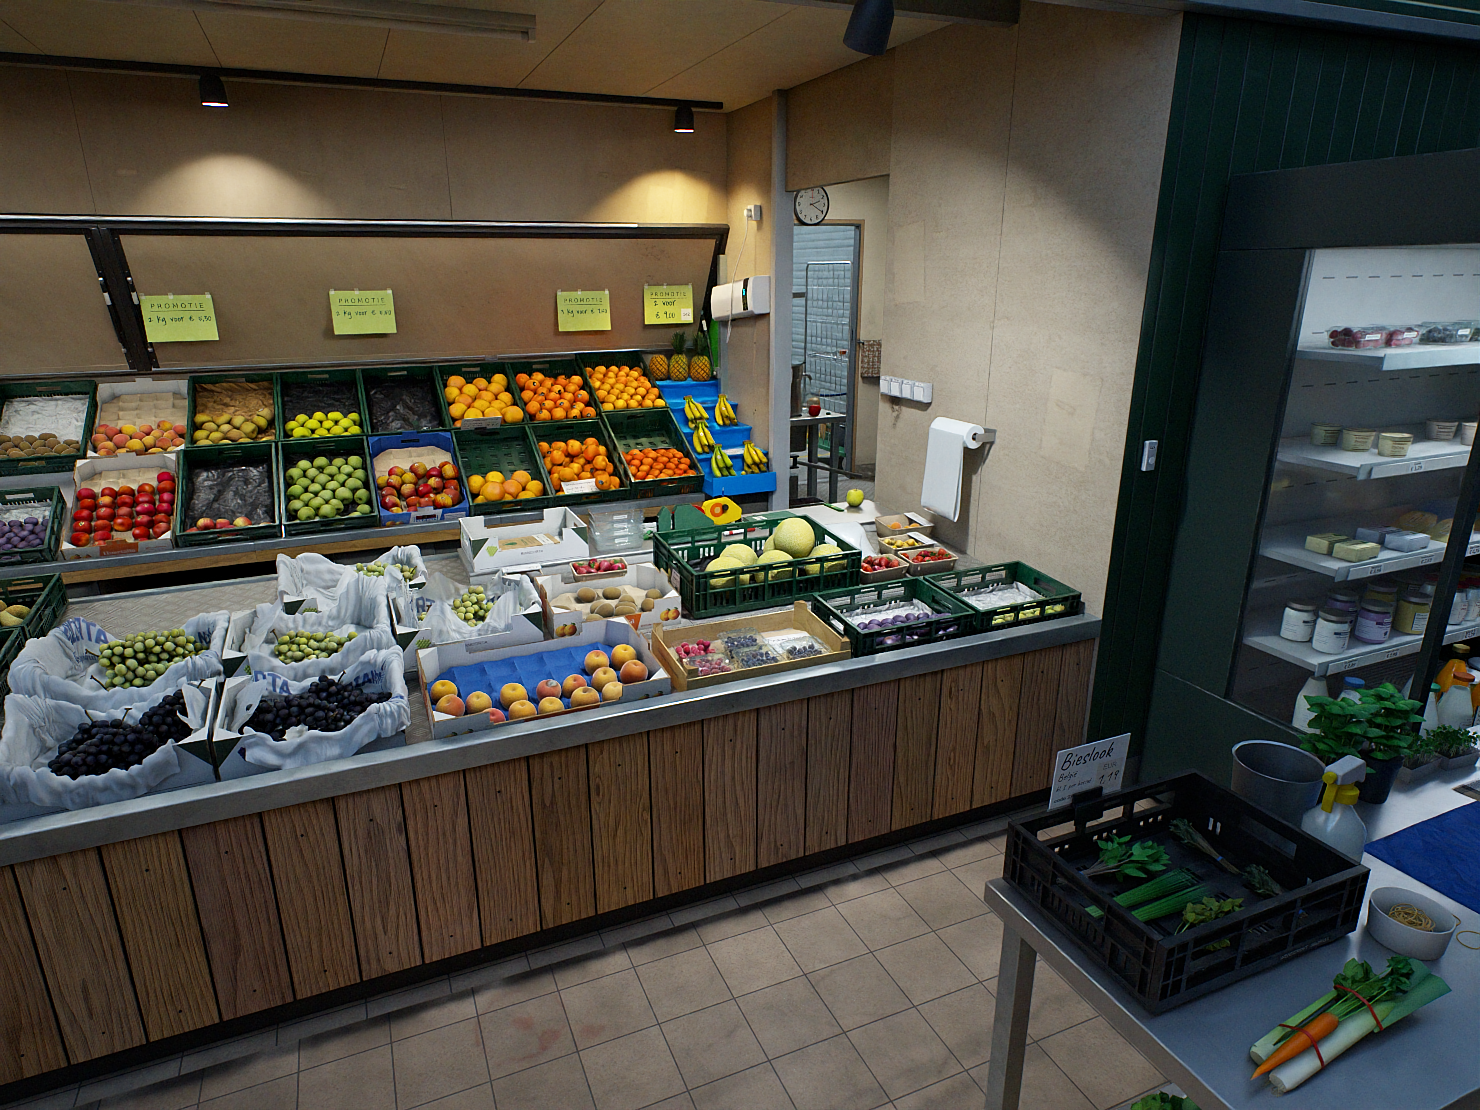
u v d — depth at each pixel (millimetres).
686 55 3527
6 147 3728
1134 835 1511
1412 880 1434
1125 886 1405
